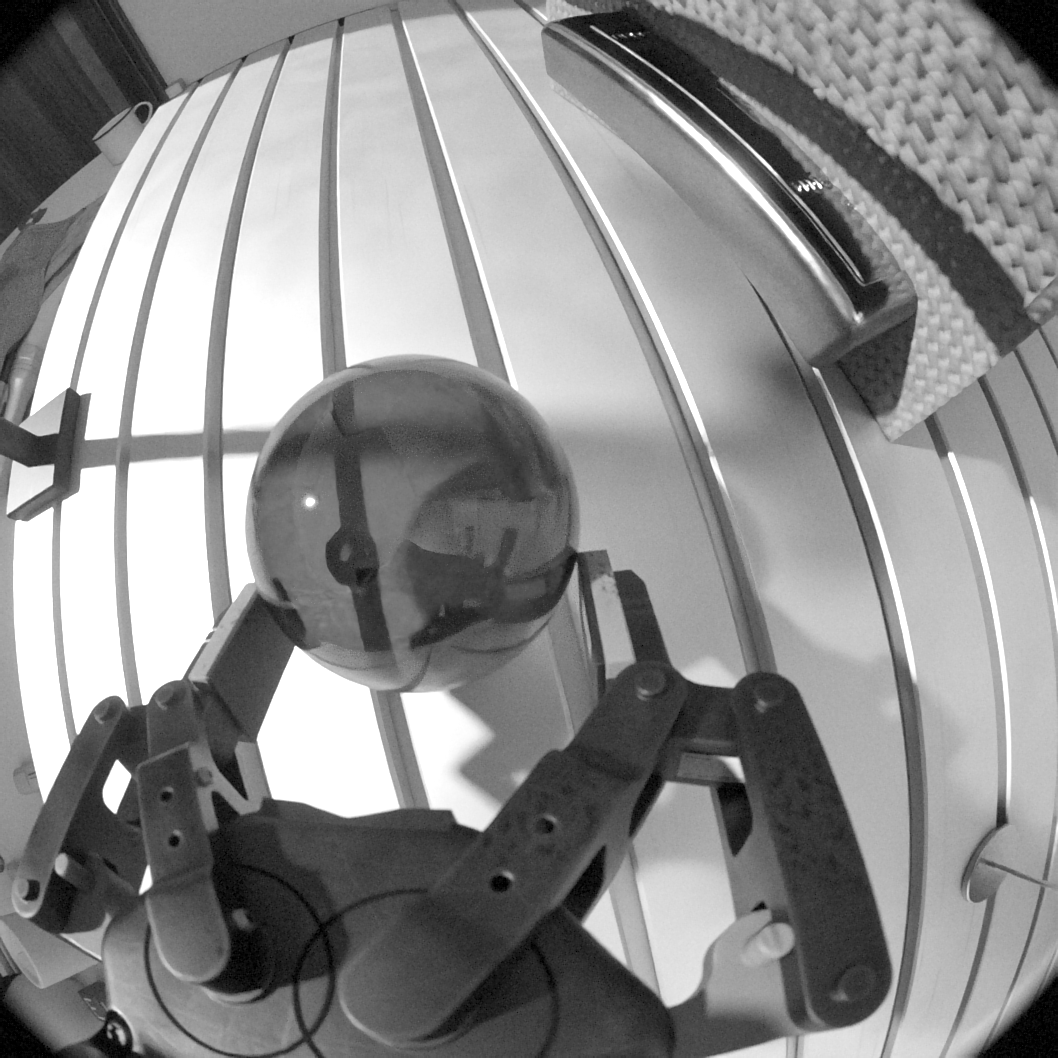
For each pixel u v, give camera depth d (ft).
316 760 0.482
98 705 0.250
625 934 0.447
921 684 0.446
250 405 0.585
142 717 0.269
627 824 0.211
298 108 0.782
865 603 0.475
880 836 0.408
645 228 0.605
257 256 0.653
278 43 0.977
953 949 0.325
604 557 0.357
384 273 0.615
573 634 0.534
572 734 0.476
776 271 0.414
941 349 0.361
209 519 0.560
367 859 0.181
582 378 0.556
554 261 0.599
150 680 0.514
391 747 0.492
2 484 1.007
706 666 0.478
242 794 0.271
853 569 0.485
